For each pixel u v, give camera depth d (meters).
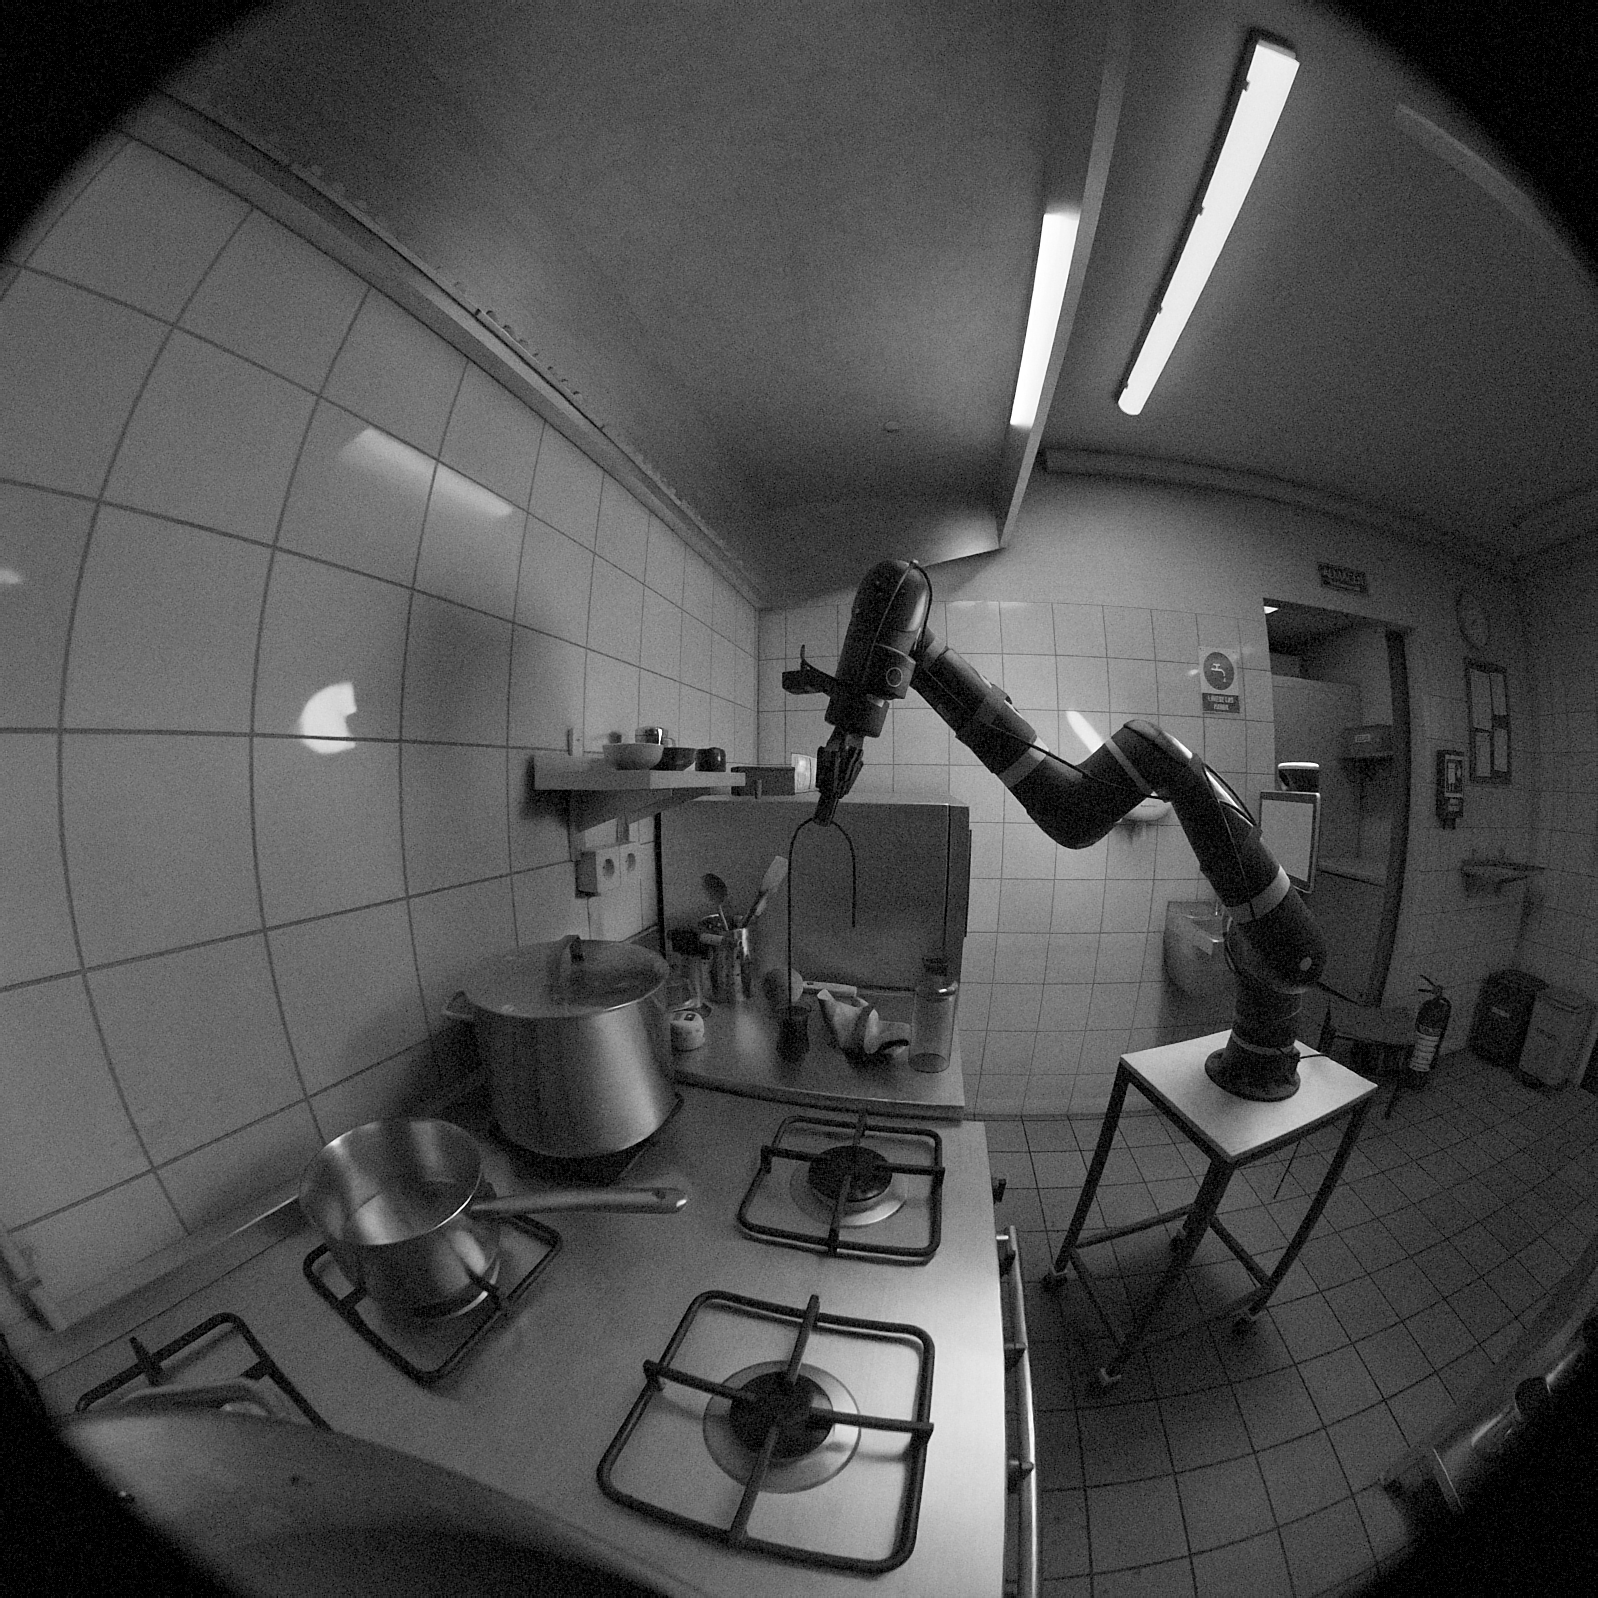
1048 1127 1.606
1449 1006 0.945
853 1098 0.648
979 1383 0.225
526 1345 0.241
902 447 1.364
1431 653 1.098
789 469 1.522
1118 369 1.013
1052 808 0.676
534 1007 0.457
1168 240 0.519
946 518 1.644
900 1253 0.372
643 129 0.338
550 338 0.585
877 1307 0.318
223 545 0.256
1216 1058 0.738
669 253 0.627
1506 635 0.881
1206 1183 0.858
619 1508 0.119
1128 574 1.516
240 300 0.157
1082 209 0.344
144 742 0.212
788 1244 0.402
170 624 0.221
